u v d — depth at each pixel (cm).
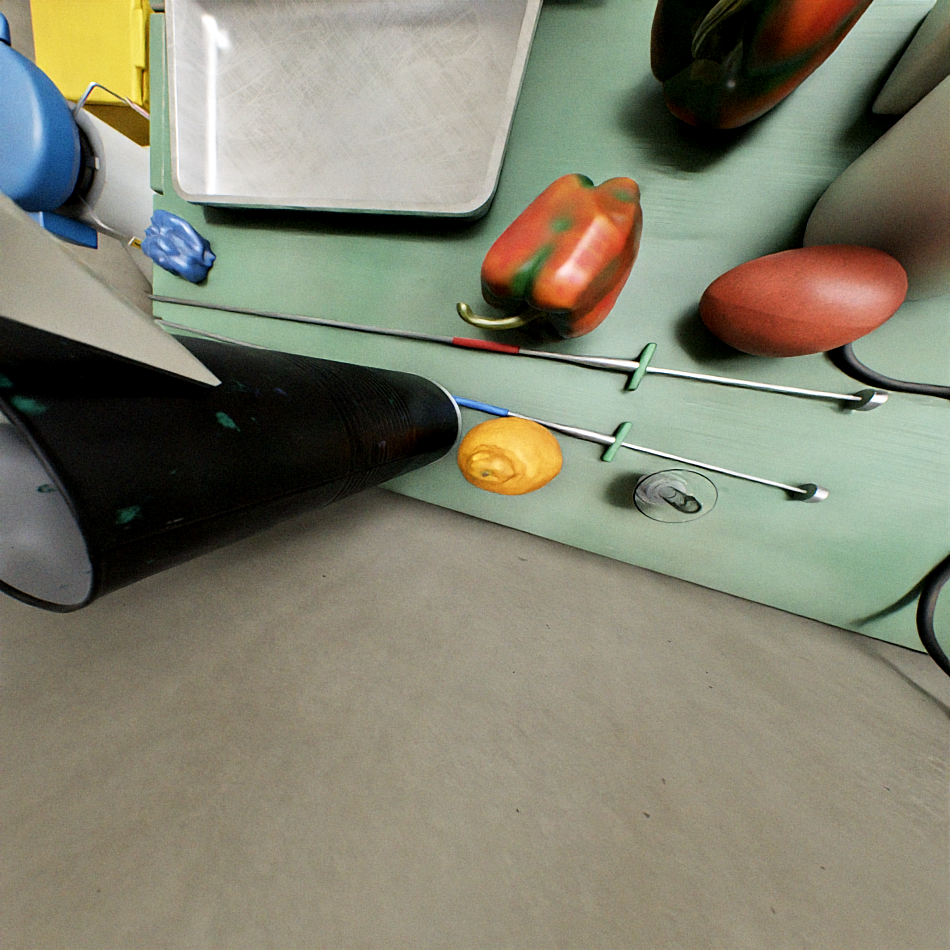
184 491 7.3
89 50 60.1
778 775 10.0
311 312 25.2
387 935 5.4
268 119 21.8
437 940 5.5
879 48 14.5
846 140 15.5
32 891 5.1
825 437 18.8
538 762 8.7
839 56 14.9
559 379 21.8
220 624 10.7
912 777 11.1
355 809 6.9
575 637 14.3
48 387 5.6
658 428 21.0
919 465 18.0
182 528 7.6
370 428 13.6
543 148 18.6
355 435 12.6
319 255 23.8
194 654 9.5
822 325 13.6
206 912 5.3
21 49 64.3
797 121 15.7
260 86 21.4
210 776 6.9
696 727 11.1
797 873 7.6
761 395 19.1
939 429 17.4
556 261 13.6
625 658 13.7
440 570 17.3
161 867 5.6
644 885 6.8
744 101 13.7
